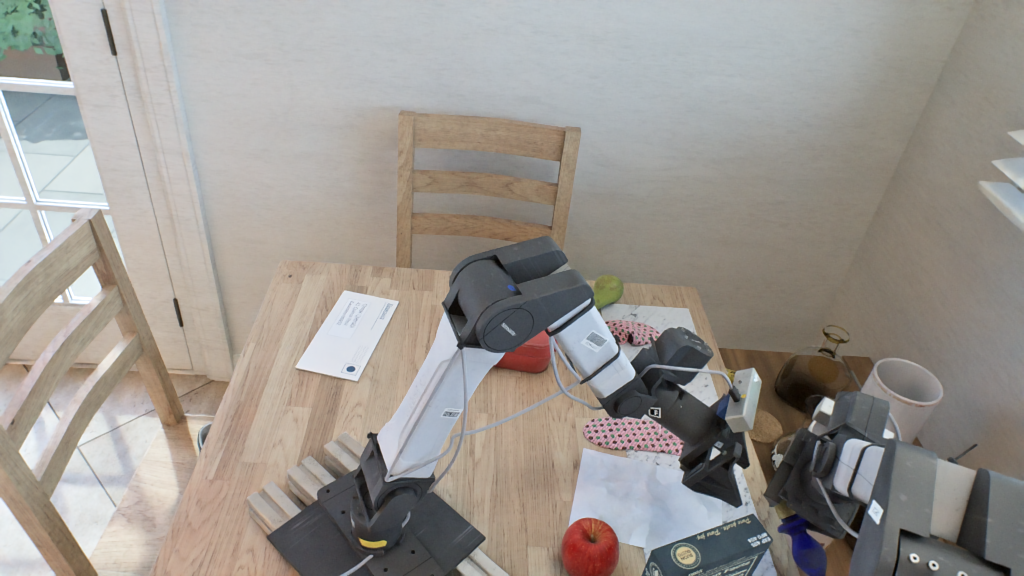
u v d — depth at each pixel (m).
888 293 1.739
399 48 1.579
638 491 1.049
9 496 1.015
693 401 0.927
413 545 0.892
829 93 1.630
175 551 0.924
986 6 1.467
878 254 1.792
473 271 0.730
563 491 1.043
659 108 1.657
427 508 0.948
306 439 1.083
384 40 1.569
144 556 1.237
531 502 1.023
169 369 2.206
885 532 0.500
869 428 0.789
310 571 0.865
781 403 1.642
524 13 1.530
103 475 1.893
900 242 1.704
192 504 0.980
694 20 1.535
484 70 1.607
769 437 1.549
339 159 1.747
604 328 0.796
